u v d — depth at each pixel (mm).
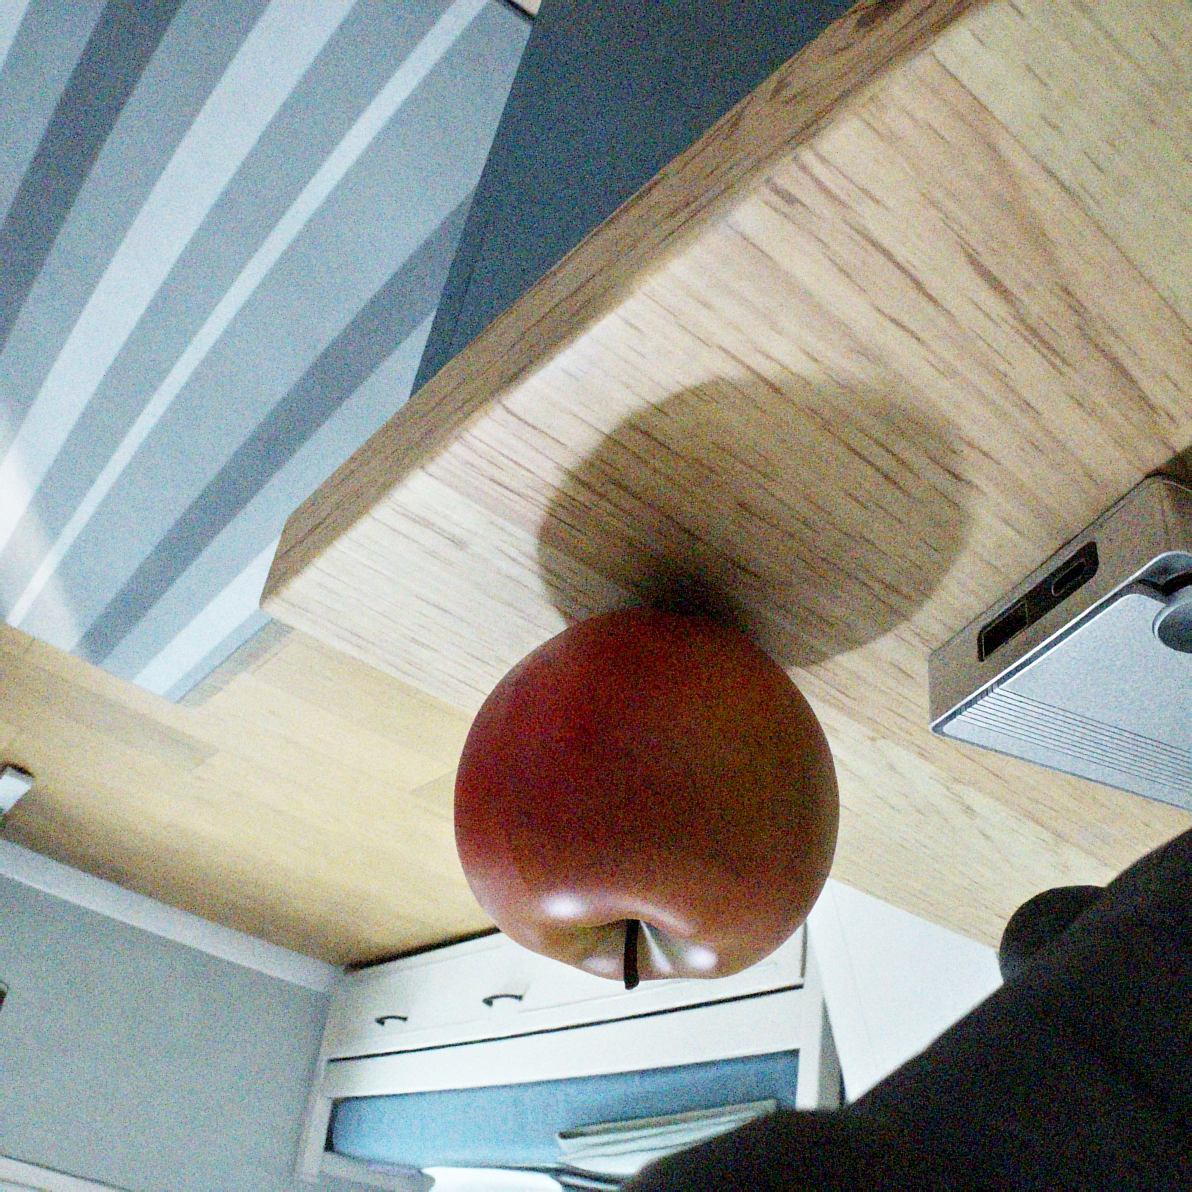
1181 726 206
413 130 1061
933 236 145
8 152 1118
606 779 177
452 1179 2894
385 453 216
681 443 185
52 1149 2848
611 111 246
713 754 179
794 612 219
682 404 177
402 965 3253
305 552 231
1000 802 274
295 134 1076
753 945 191
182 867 2999
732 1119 2039
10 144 1109
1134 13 115
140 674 2068
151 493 1597
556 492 199
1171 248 140
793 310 159
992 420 171
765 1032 2094
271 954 3484
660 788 176
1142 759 218
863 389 170
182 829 2745
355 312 1267
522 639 239
